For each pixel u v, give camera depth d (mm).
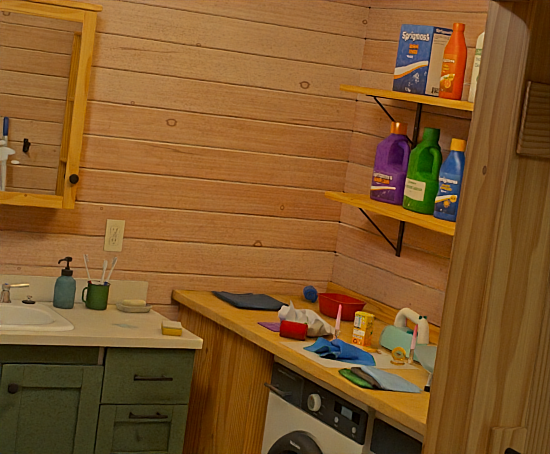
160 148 4931
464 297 2367
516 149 2218
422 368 4237
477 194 2353
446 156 4720
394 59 5057
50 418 4350
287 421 4358
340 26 5193
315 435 4195
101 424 4427
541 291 2296
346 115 5269
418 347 4124
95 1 4728
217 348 4750
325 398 4149
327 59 5190
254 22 5025
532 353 2309
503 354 2280
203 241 5072
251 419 4515
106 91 4800
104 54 4774
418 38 4629
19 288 4750
